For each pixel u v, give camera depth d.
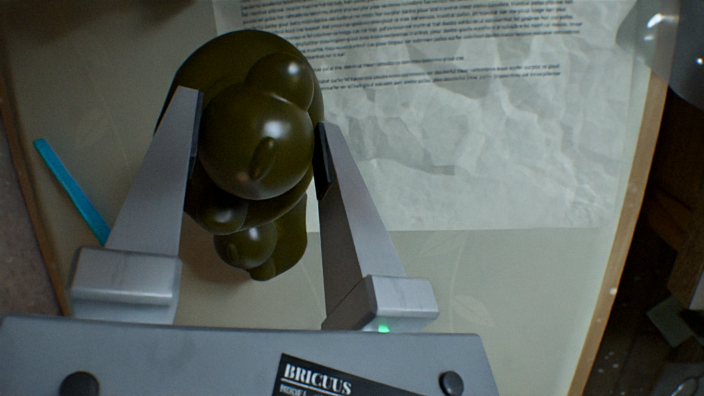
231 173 0.132
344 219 0.124
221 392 0.070
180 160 0.110
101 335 0.067
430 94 0.282
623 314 1.198
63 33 0.305
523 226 0.309
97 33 0.301
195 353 0.072
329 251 0.131
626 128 0.269
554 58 0.260
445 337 0.099
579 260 0.313
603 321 0.330
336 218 0.130
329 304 0.125
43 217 0.381
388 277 0.106
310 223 0.336
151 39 0.297
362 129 0.299
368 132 0.299
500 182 0.299
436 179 0.305
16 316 0.062
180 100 0.129
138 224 0.091
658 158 0.387
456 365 0.095
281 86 0.132
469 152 0.294
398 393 0.084
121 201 0.358
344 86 0.289
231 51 0.160
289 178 0.139
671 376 1.254
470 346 0.100
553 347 0.347
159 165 0.106
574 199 0.294
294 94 0.135
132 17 0.292
